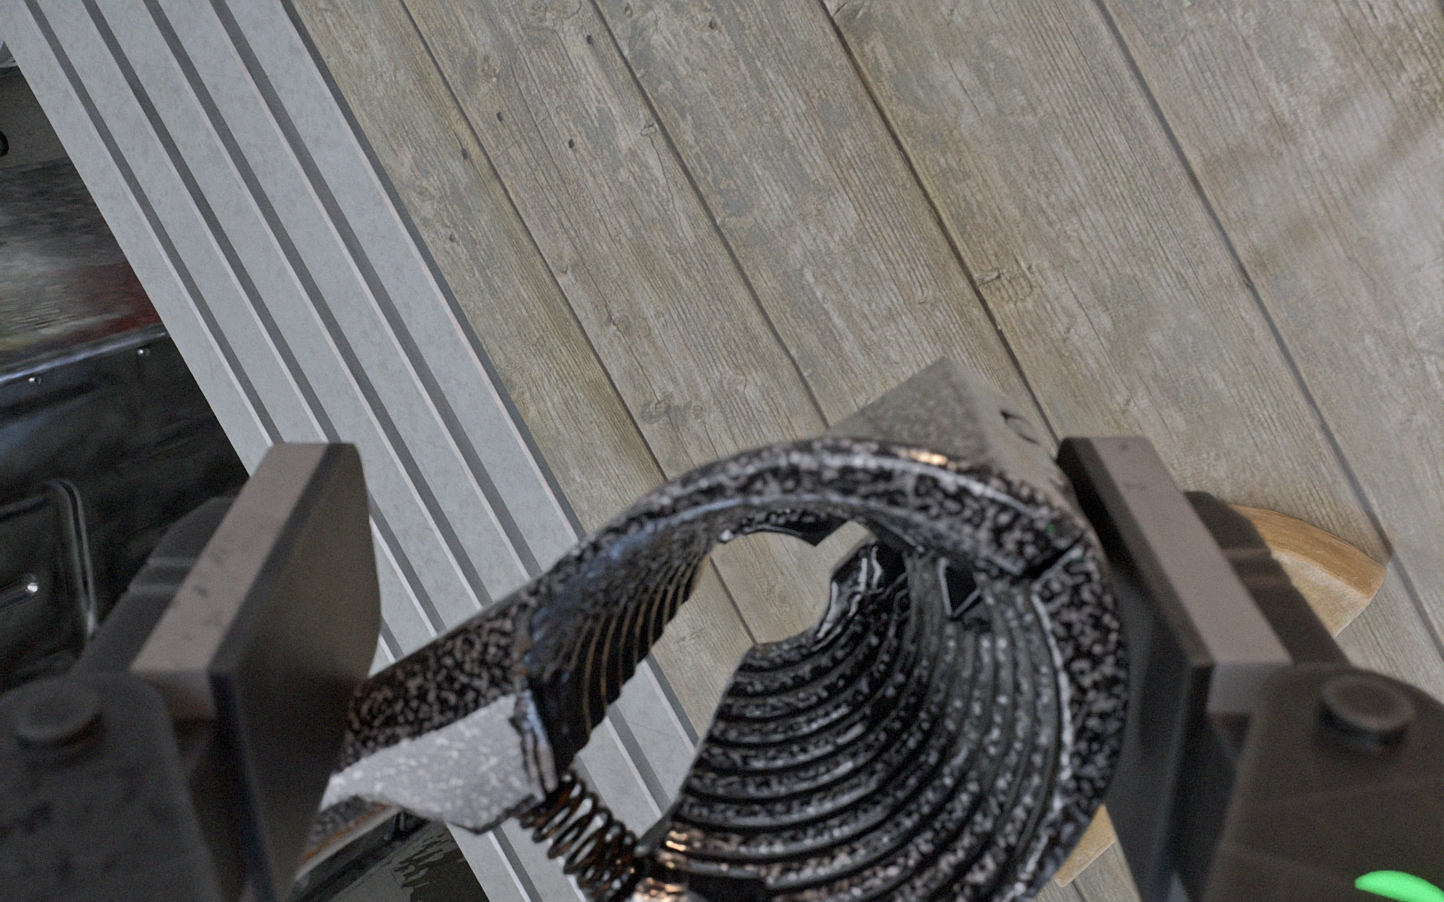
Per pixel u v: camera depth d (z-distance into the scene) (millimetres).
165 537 113
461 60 487
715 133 444
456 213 511
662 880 121
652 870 122
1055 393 412
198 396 1256
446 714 116
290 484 113
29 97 2047
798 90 424
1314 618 101
